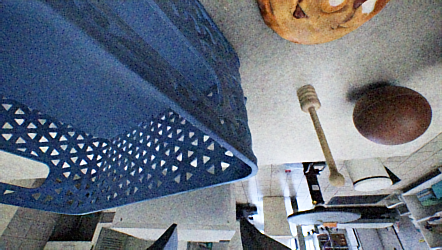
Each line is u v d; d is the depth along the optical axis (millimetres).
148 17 153
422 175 2453
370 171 1516
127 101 233
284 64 194
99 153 290
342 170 2369
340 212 1485
